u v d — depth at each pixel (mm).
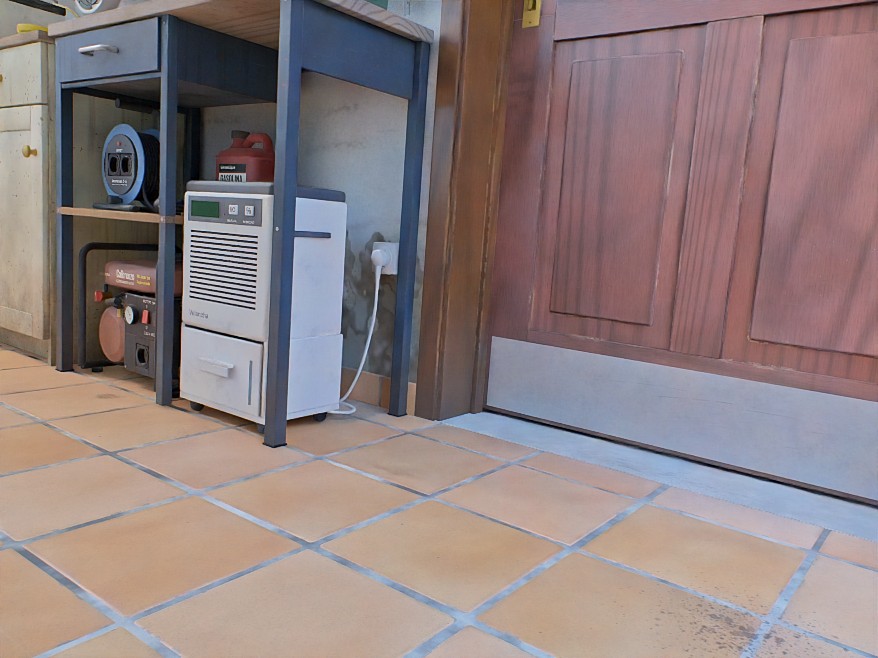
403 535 1018
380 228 1707
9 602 785
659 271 1475
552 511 1147
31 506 1033
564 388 1609
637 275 1496
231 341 1450
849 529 1164
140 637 737
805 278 1305
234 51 1629
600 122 1525
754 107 1347
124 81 1606
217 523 1016
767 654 786
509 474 1309
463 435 1539
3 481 1117
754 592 926
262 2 1355
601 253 1542
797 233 1308
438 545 994
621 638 795
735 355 1395
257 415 1416
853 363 1275
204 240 1486
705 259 1406
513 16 1625
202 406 1590
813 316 1301
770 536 1112
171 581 849
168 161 1524
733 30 1350
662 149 1448
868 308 1249
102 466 1209
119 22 1582
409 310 1630
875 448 1251
